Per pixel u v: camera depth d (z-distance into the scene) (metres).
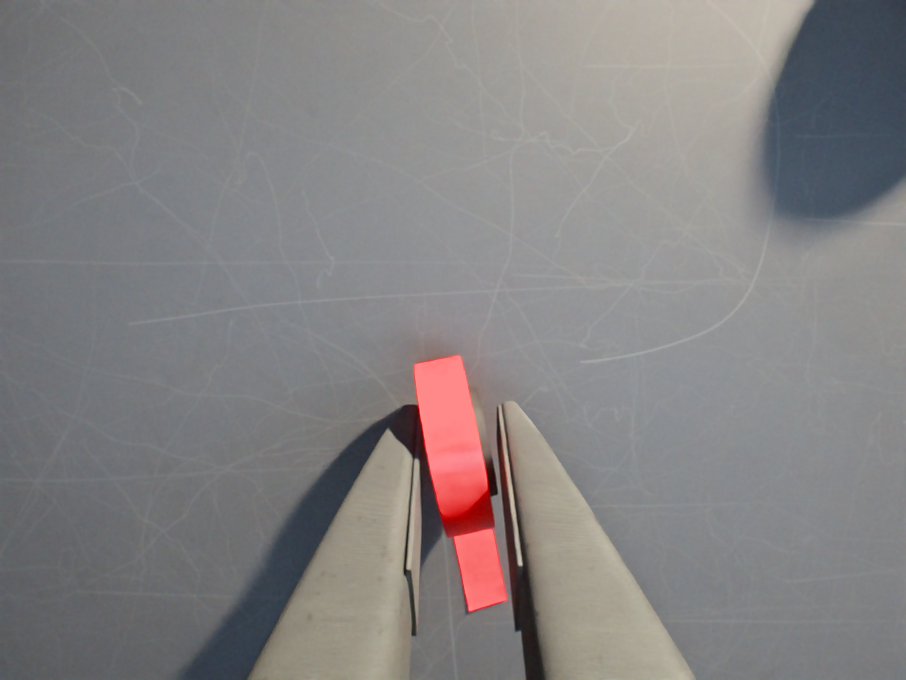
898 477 0.213
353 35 0.182
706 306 0.201
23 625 0.199
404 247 0.191
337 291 0.192
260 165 0.185
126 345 0.190
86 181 0.183
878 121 0.196
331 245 0.190
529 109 0.189
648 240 0.196
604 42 0.188
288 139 0.185
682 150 0.193
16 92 0.178
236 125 0.183
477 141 0.189
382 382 0.196
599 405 0.202
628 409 0.203
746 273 0.200
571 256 0.195
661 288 0.199
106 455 0.193
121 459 0.194
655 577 0.212
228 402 0.194
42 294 0.186
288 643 0.107
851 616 0.219
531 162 0.191
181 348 0.191
